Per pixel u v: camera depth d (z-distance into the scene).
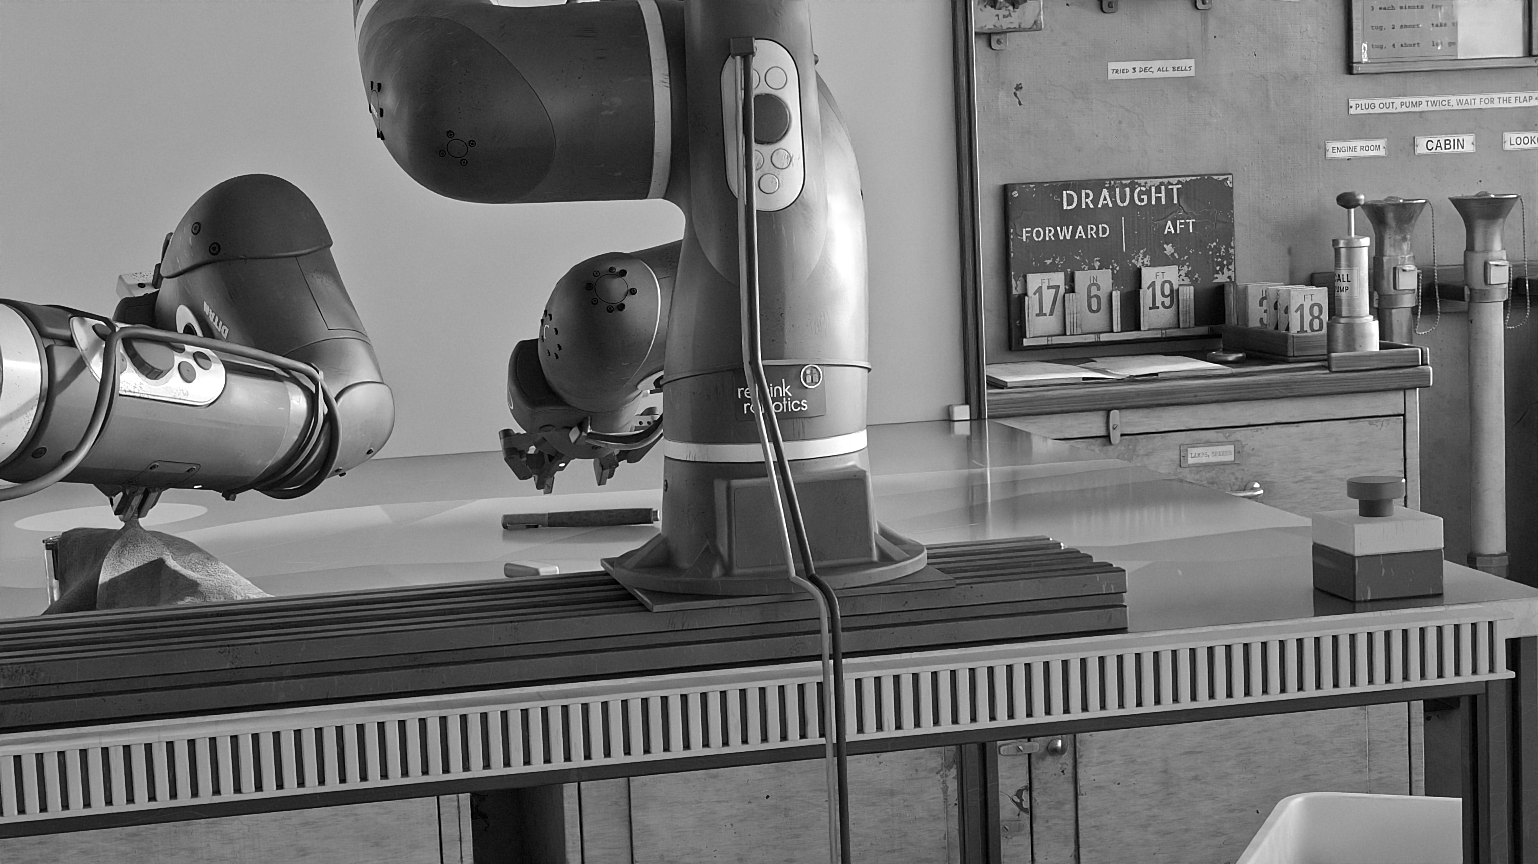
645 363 1.962
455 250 2.912
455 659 1.662
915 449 2.791
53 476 1.282
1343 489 3.411
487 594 1.785
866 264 1.771
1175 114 3.750
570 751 1.635
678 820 3.244
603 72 1.742
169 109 2.828
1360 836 2.844
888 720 1.679
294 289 1.599
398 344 2.909
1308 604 1.818
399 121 1.742
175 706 1.618
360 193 2.883
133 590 1.853
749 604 1.678
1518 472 3.933
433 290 2.911
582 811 3.219
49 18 2.791
